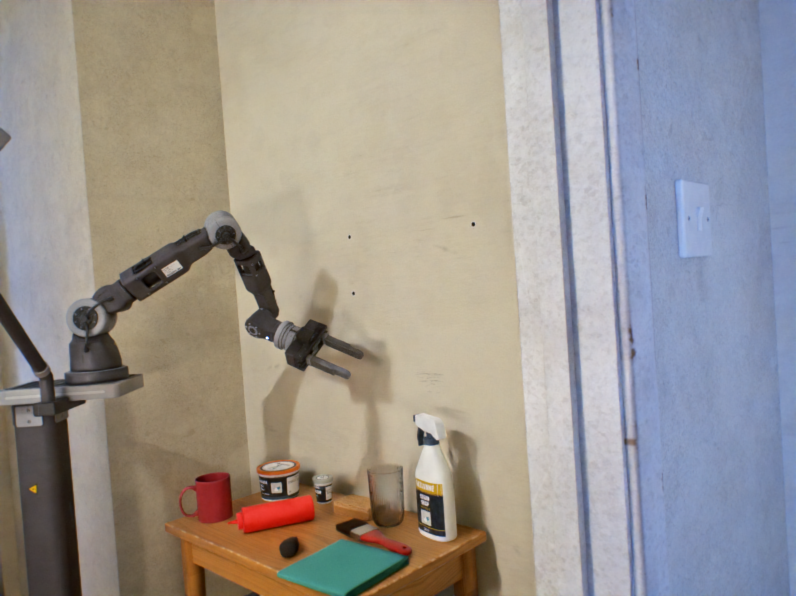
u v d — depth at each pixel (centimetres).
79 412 182.3
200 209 192.0
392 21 148.9
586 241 63.3
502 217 132.2
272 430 191.9
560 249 64.0
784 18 96.2
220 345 195.4
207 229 144.4
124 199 175.9
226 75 195.7
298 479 170.7
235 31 191.1
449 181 140.8
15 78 199.2
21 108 197.4
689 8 77.4
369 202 157.9
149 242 180.6
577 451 64.9
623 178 61.6
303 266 176.9
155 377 180.6
